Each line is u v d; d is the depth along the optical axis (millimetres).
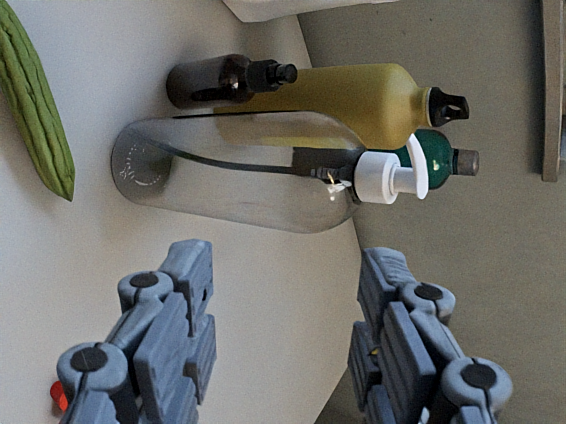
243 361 537
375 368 115
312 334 683
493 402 62
